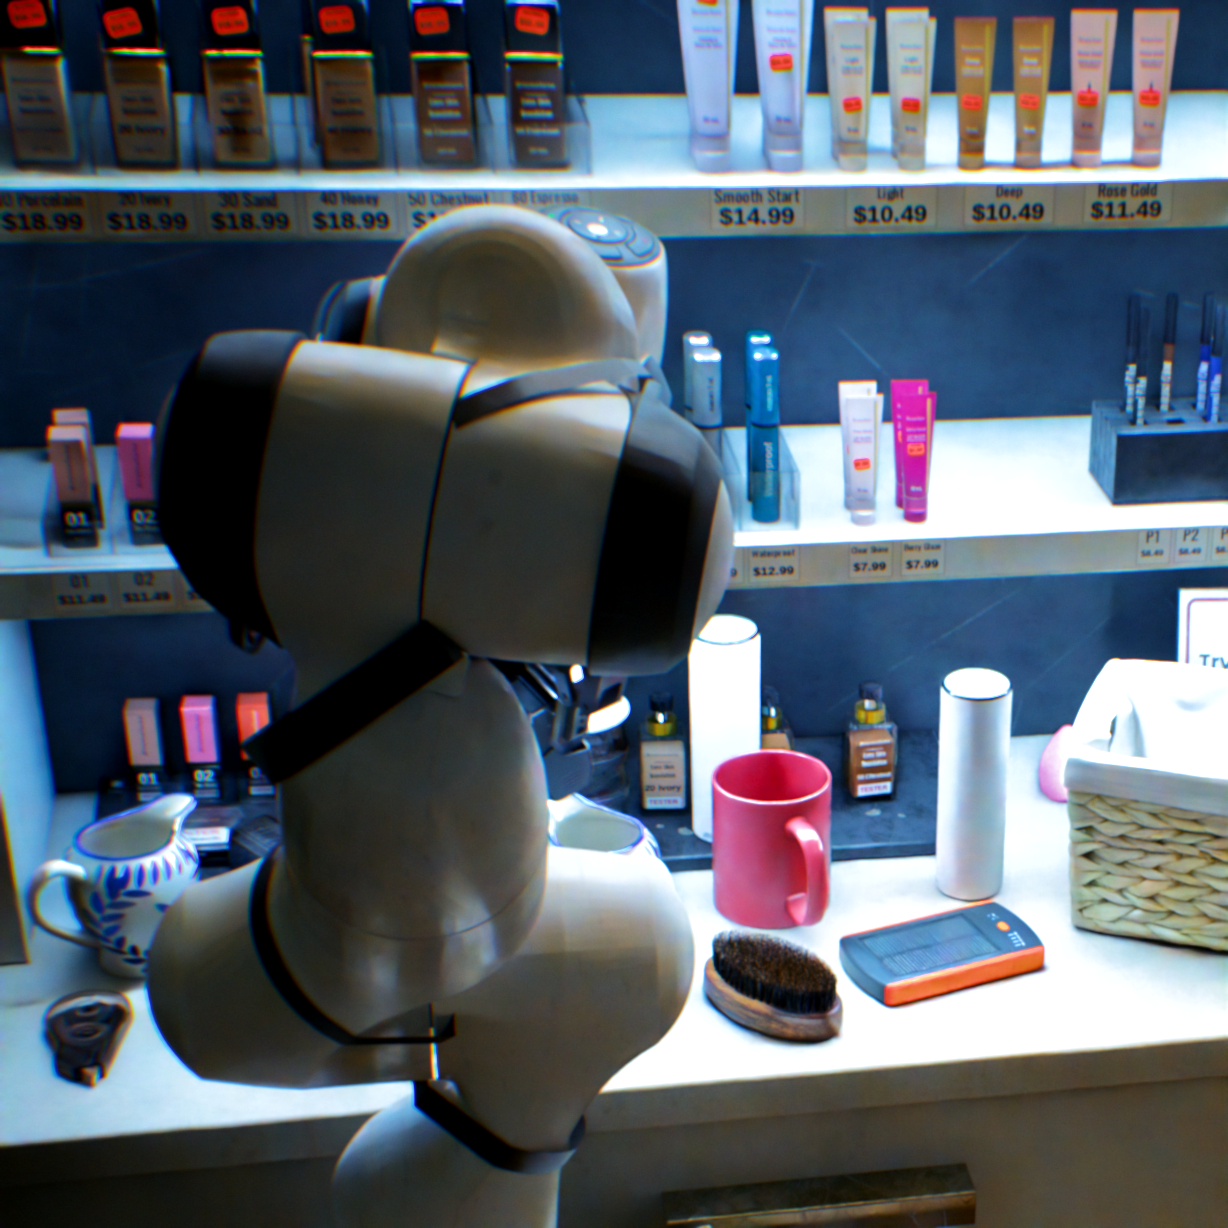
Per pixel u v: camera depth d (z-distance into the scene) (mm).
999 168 1726
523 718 1098
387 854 1080
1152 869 1845
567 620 1054
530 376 1059
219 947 1271
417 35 1616
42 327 1833
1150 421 1865
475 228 1103
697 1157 1765
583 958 1309
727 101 1666
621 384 1163
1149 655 2136
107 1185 1679
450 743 1066
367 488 1026
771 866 1847
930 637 2087
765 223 1682
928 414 1798
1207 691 1921
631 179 1665
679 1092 1707
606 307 1123
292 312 1863
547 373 1066
